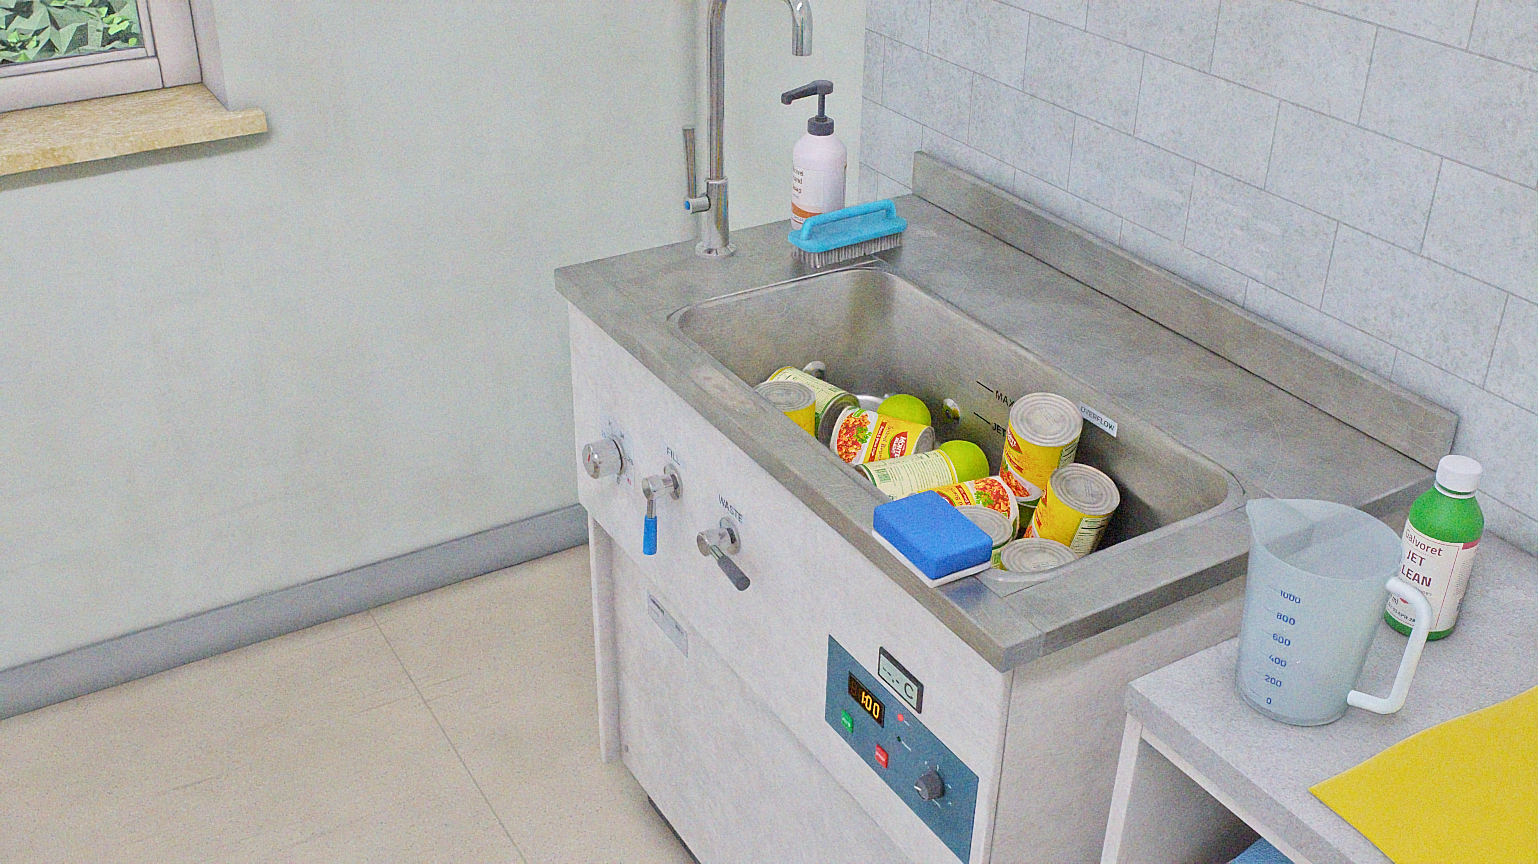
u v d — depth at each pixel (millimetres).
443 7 2343
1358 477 1448
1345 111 1471
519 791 2340
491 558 2842
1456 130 1369
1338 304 1538
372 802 2312
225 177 2281
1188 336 1707
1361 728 1185
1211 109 1621
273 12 2211
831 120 1919
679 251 1913
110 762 2377
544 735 2455
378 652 2638
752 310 1811
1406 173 1428
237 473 2505
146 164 2210
